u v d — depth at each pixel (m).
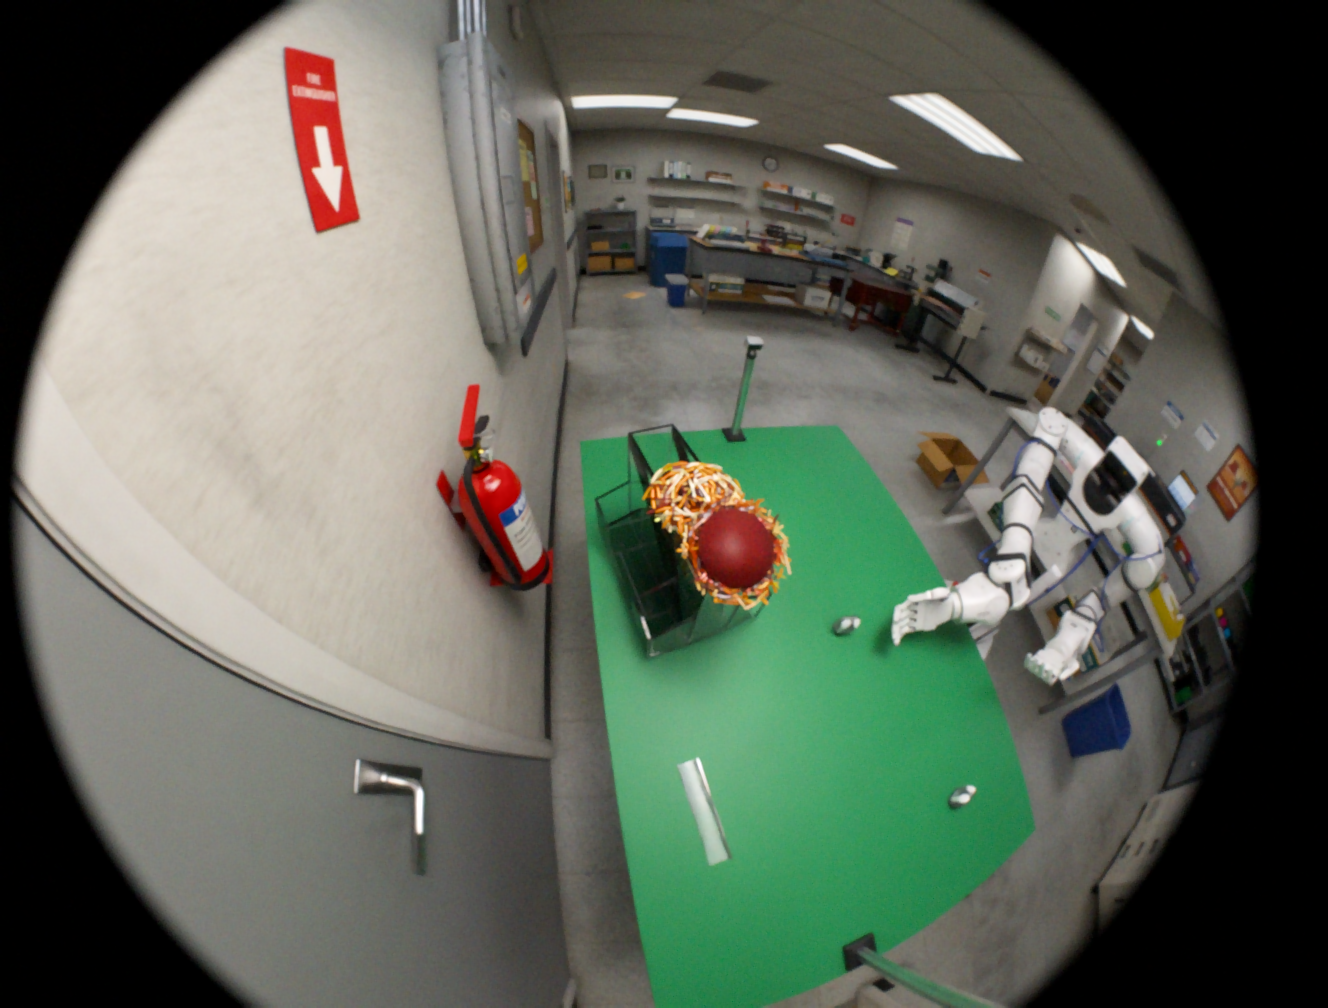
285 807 0.144
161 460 0.097
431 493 0.556
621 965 0.598
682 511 0.491
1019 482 0.547
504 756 0.709
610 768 1.117
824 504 0.854
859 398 2.792
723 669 0.599
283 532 0.229
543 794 0.939
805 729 0.518
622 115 2.800
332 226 0.224
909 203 3.406
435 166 0.408
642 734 0.528
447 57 0.244
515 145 0.597
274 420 0.214
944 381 3.372
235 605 0.155
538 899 0.608
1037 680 1.086
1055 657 0.363
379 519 0.398
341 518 0.320
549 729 1.178
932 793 0.394
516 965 0.347
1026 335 2.523
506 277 0.695
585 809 1.012
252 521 0.191
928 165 2.021
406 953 0.160
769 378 2.902
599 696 1.298
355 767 0.255
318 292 0.241
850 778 0.449
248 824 0.099
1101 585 0.417
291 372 0.228
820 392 2.799
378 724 0.320
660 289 4.747
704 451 0.977
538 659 1.208
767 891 0.340
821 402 2.686
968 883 0.243
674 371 2.916
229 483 0.165
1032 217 1.510
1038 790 0.701
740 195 4.546
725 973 0.243
